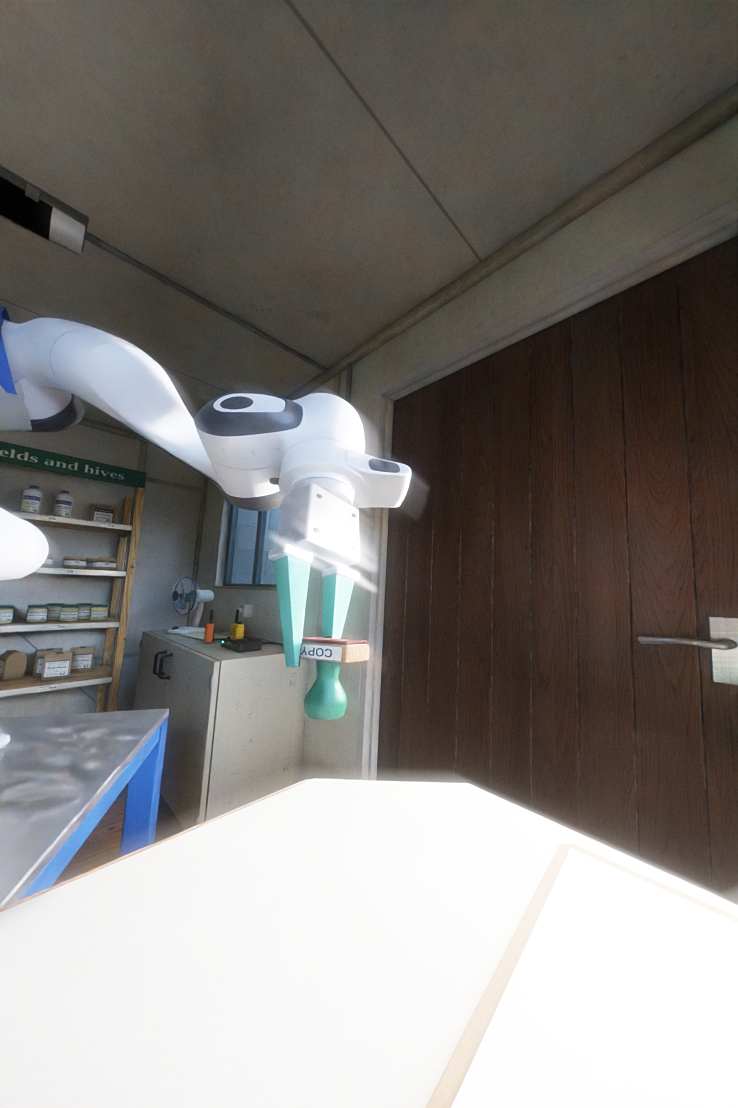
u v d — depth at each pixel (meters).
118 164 0.779
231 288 1.095
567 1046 0.117
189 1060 0.113
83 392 0.422
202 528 2.409
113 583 2.036
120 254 0.971
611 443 0.777
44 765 0.408
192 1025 0.122
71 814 0.324
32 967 0.139
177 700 1.318
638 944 0.151
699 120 0.660
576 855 0.202
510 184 0.796
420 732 1.039
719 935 0.156
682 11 0.555
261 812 0.238
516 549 0.900
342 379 1.438
